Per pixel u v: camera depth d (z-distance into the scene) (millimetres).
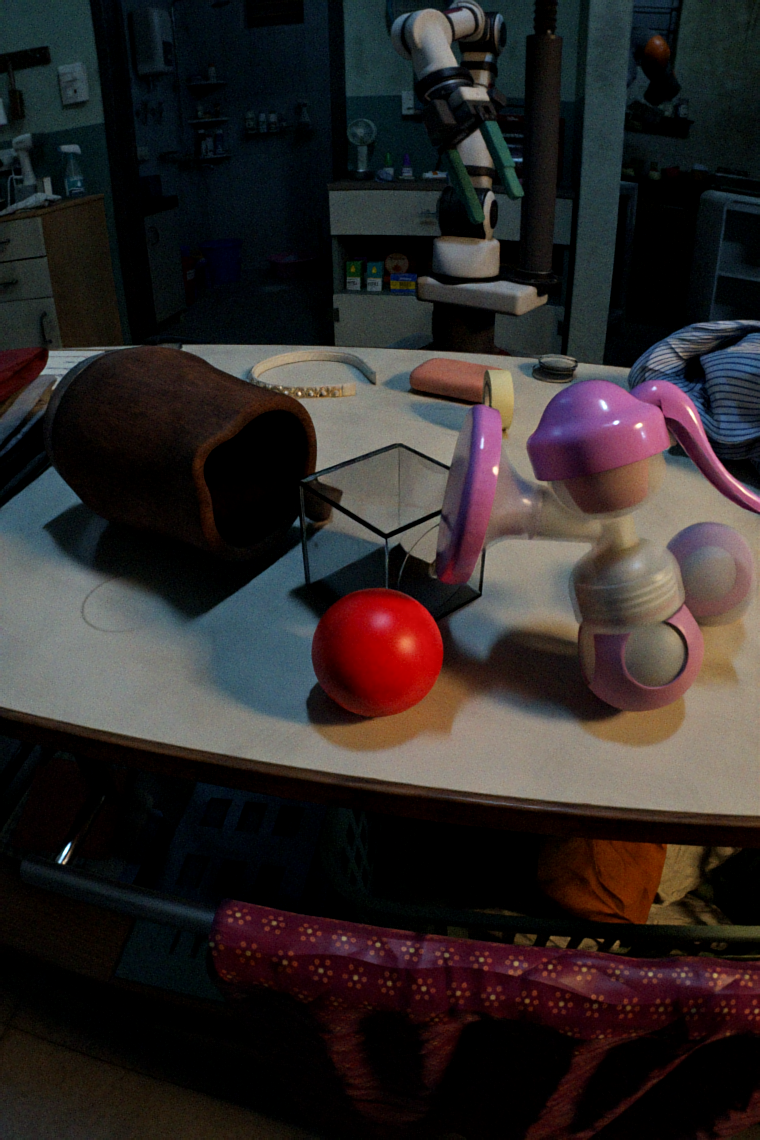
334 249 2079
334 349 832
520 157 1953
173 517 399
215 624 410
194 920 346
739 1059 324
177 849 900
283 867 864
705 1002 295
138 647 393
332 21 1864
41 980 872
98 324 2526
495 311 988
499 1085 448
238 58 3963
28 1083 745
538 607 418
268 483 474
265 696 361
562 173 2060
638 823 295
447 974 318
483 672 374
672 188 3110
